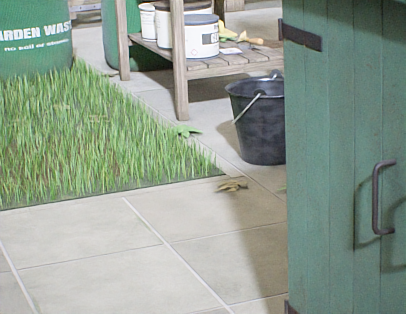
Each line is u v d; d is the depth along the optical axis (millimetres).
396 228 1657
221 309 2537
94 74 4966
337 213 1858
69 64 5101
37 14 4903
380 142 1667
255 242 2946
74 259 2884
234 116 3629
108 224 3137
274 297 2589
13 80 4729
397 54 1573
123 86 4882
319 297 1985
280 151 3594
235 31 6112
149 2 5011
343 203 1829
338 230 1864
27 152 3765
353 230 1807
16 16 4854
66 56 5064
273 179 3474
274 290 2629
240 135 3632
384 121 1644
